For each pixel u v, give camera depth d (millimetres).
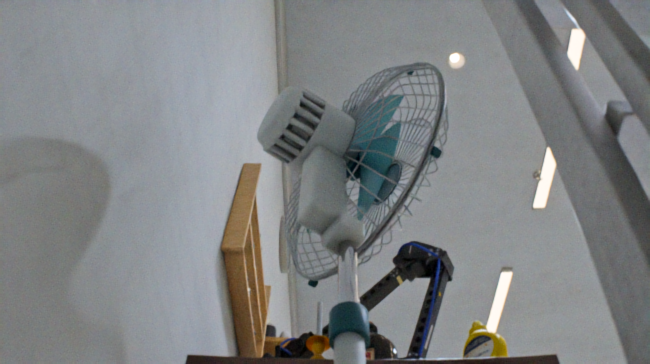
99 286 543
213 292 1099
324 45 2731
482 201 3235
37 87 415
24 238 398
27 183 403
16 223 386
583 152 288
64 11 454
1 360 354
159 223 751
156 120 733
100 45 538
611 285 251
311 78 2831
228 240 1195
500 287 3584
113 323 577
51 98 440
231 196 1301
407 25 2661
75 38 480
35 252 415
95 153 536
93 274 529
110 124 574
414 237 3395
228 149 1258
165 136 776
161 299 755
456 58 2797
